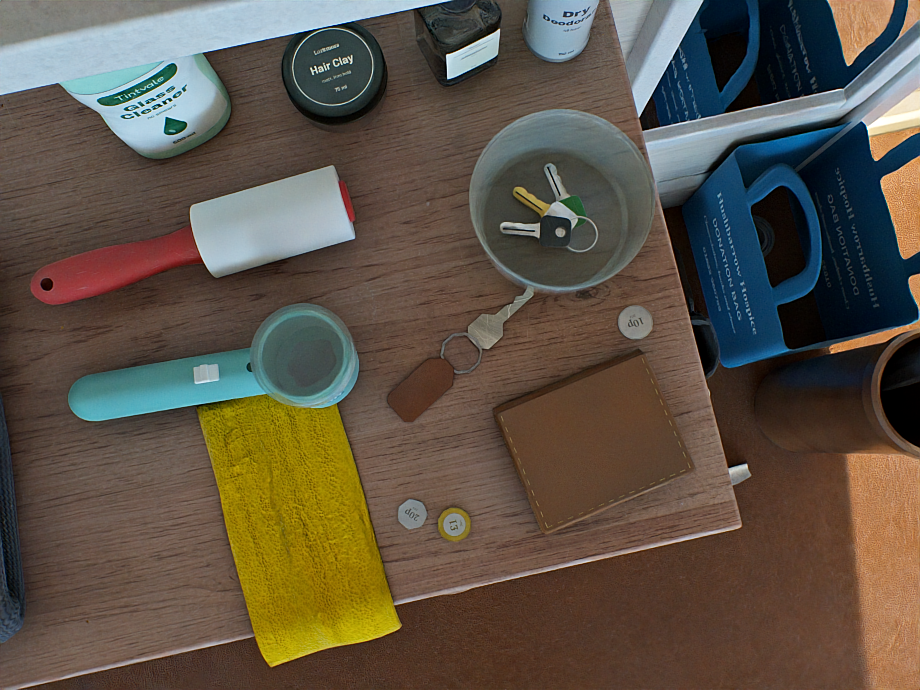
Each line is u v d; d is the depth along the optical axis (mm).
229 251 549
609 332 586
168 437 579
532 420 560
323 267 593
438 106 606
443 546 569
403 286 591
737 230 1276
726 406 1475
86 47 197
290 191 548
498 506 572
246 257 555
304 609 560
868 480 1458
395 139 604
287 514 570
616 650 1427
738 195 1243
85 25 192
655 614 1434
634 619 1433
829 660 1423
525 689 1421
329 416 577
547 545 569
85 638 564
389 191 599
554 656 1427
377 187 599
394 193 599
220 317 589
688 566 1443
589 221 587
